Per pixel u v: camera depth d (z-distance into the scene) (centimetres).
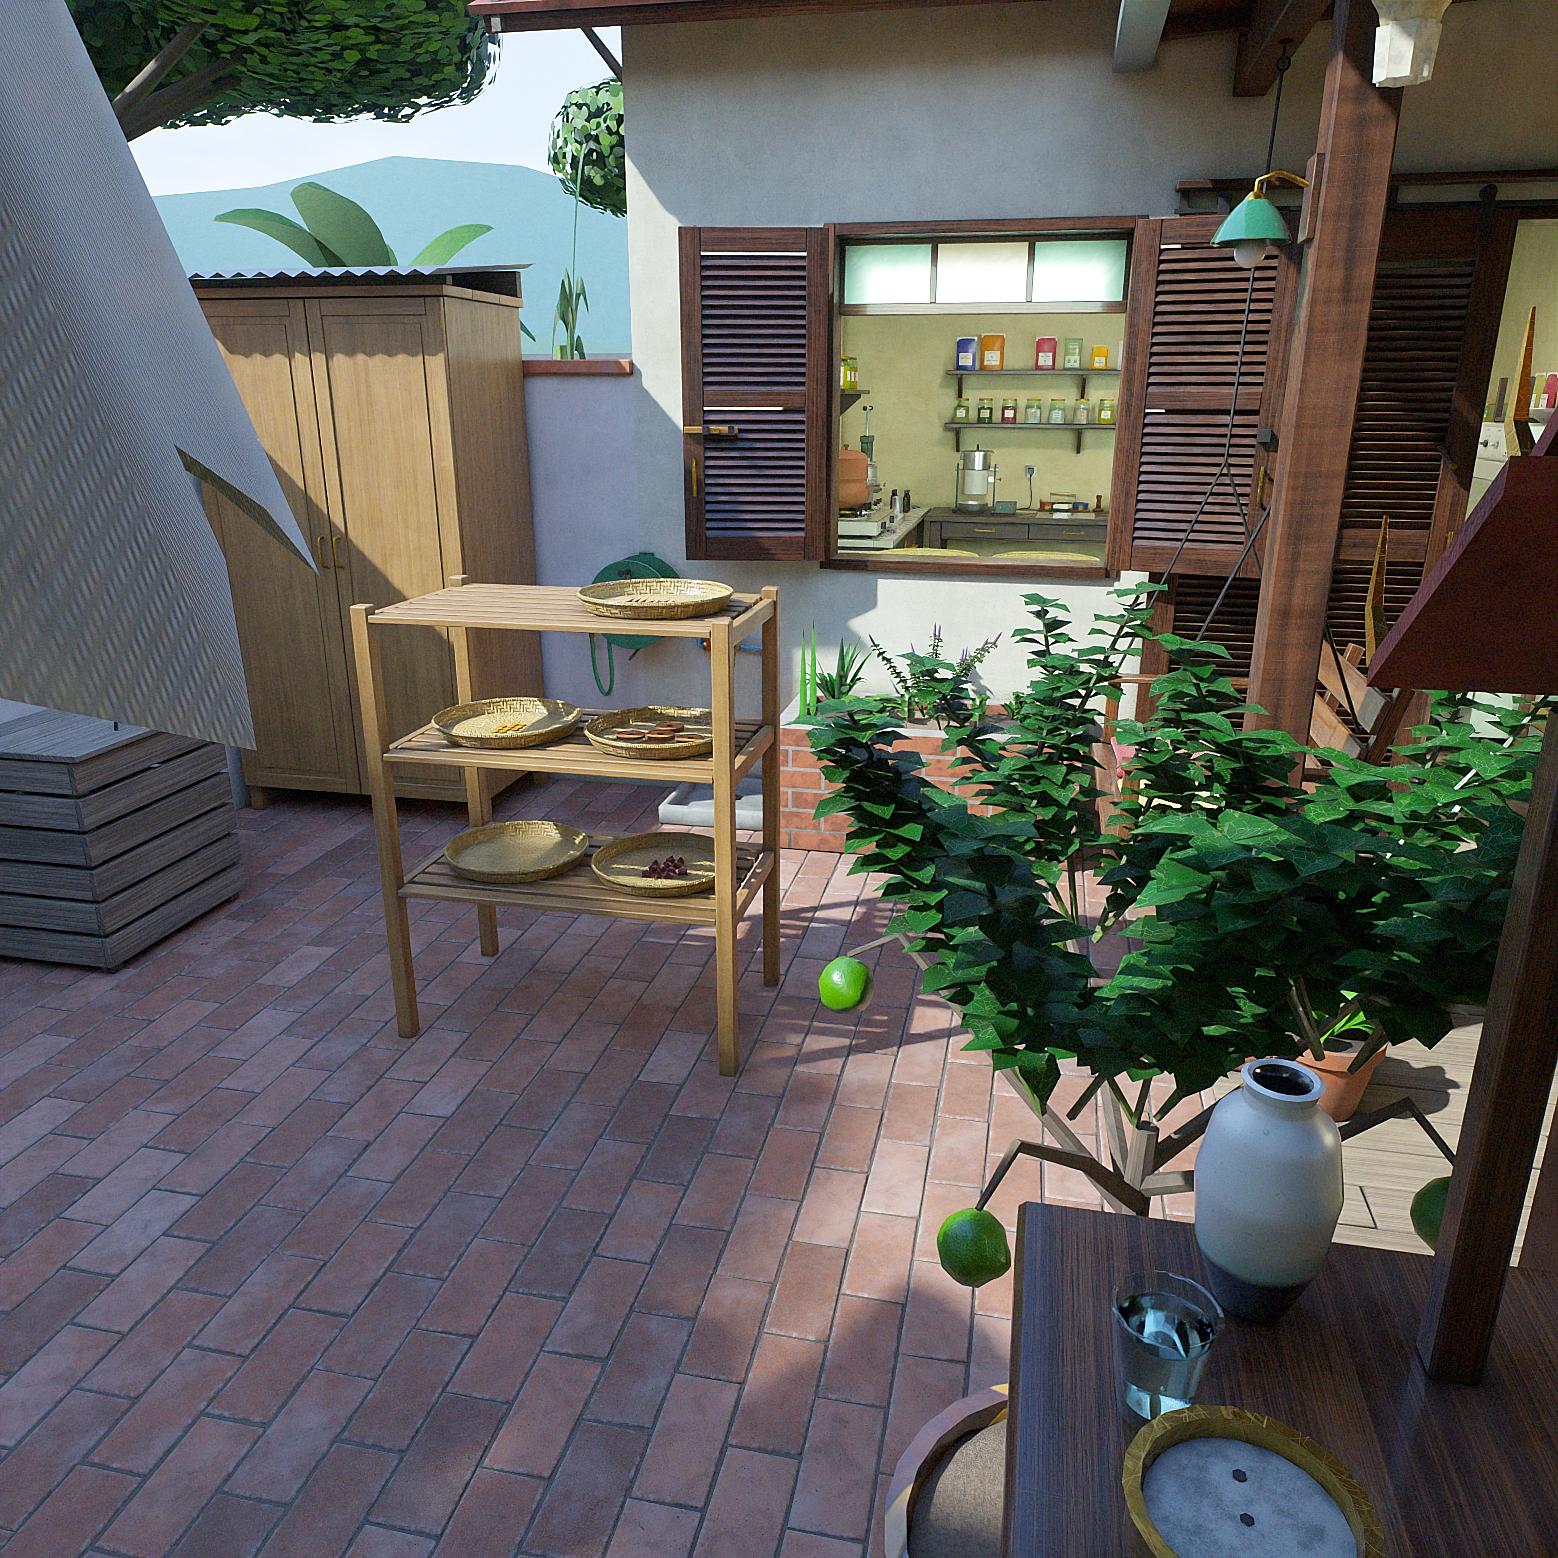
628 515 454.4
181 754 366.2
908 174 398.3
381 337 388.6
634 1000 315.3
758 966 334.1
